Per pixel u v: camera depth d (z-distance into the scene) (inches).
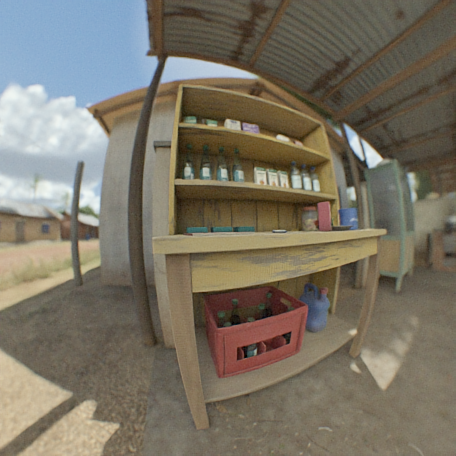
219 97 25.87
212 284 12.10
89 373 16.48
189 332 11.31
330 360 21.57
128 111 72.00
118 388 15.76
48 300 38.38
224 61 38.99
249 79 78.24
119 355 24.98
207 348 24.48
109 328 34.72
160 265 31.34
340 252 16.33
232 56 38.89
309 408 12.11
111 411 10.39
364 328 19.74
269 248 13.46
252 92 91.60
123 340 30.93
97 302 49.62
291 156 32.63
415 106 23.33
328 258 15.64
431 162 45.67
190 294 11.44
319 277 36.67
